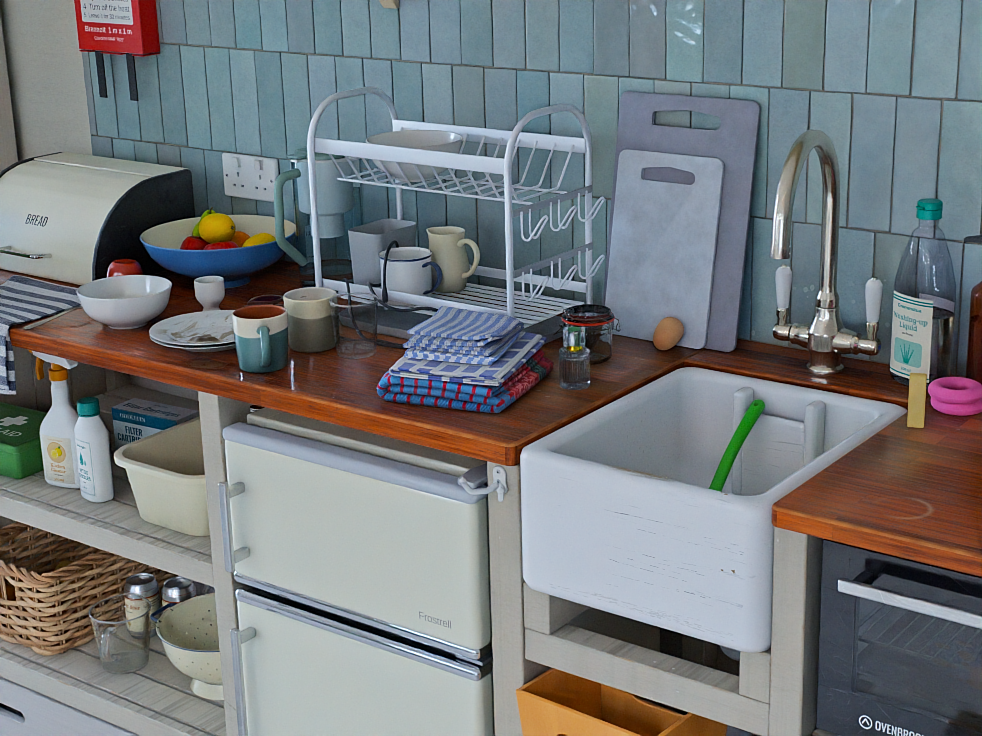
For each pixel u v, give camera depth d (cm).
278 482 253.1
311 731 263.8
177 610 306.7
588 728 226.0
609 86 268.6
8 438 312.2
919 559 190.2
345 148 266.9
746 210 255.1
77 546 362.4
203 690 299.0
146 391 357.5
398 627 245.6
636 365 254.7
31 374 344.7
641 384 248.1
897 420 228.1
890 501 200.8
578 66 271.2
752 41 251.2
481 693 239.9
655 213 263.8
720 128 256.5
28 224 317.4
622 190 267.0
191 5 321.1
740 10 250.9
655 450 247.2
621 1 263.1
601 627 264.6
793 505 200.4
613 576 217.5
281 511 254.4
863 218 247.7
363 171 305.4
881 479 207.7
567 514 219.5
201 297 285.7
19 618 322.0
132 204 309.8
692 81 259.1
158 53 329.1
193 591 318.0
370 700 253.4
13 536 334.2
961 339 243.4
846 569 199.7
